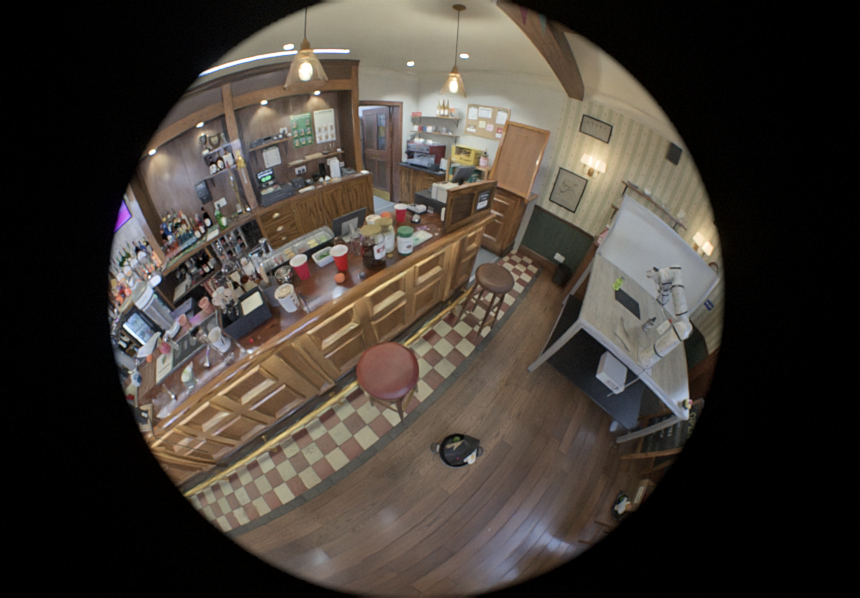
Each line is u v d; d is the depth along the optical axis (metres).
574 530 0.569
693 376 0.818
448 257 1.680
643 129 0.767
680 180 0.691
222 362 0.631
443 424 1.418
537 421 1.385
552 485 0.958
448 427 1.401
